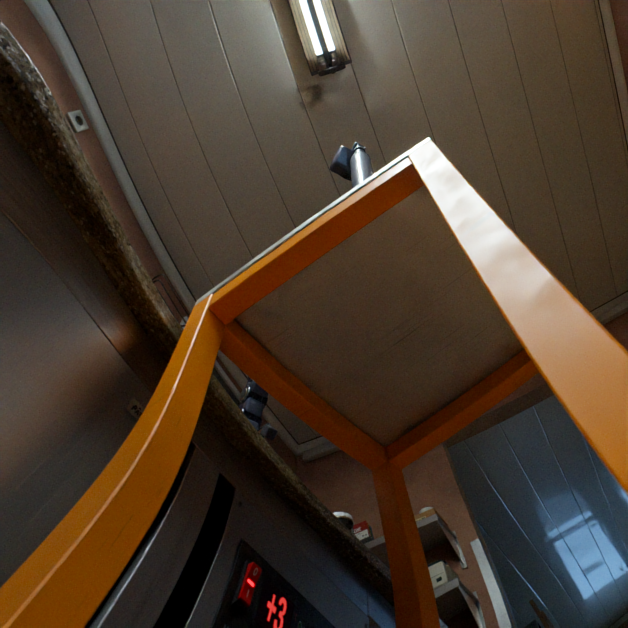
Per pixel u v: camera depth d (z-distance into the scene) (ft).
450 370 2.161
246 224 5.836
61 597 0.673
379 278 1.915
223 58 5.335
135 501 0.785
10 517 0.843
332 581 1.722
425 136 6.811
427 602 1.318
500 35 7.026
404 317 2.000
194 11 5.034
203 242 5.573
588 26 7.669
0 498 0.837
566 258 8.396
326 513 1.879
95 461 0.978
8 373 0.887
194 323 1.400
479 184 7.350
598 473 10.273
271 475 1.674
